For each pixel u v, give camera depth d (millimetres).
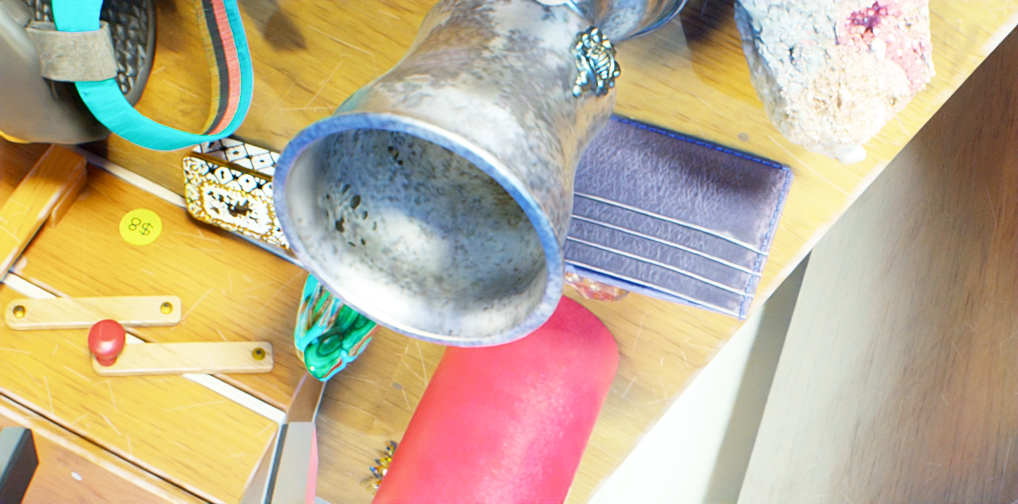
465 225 350
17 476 250
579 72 319
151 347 496
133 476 477
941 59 390
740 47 405
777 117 359
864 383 769
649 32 405
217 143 491
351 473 734
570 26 318
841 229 998
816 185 453
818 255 1028
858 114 347
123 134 378
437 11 320
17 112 375
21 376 466
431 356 607
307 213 311
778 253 489
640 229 413
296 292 550
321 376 431
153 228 524
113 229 514
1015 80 762
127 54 420
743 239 420
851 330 845
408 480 484
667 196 422
